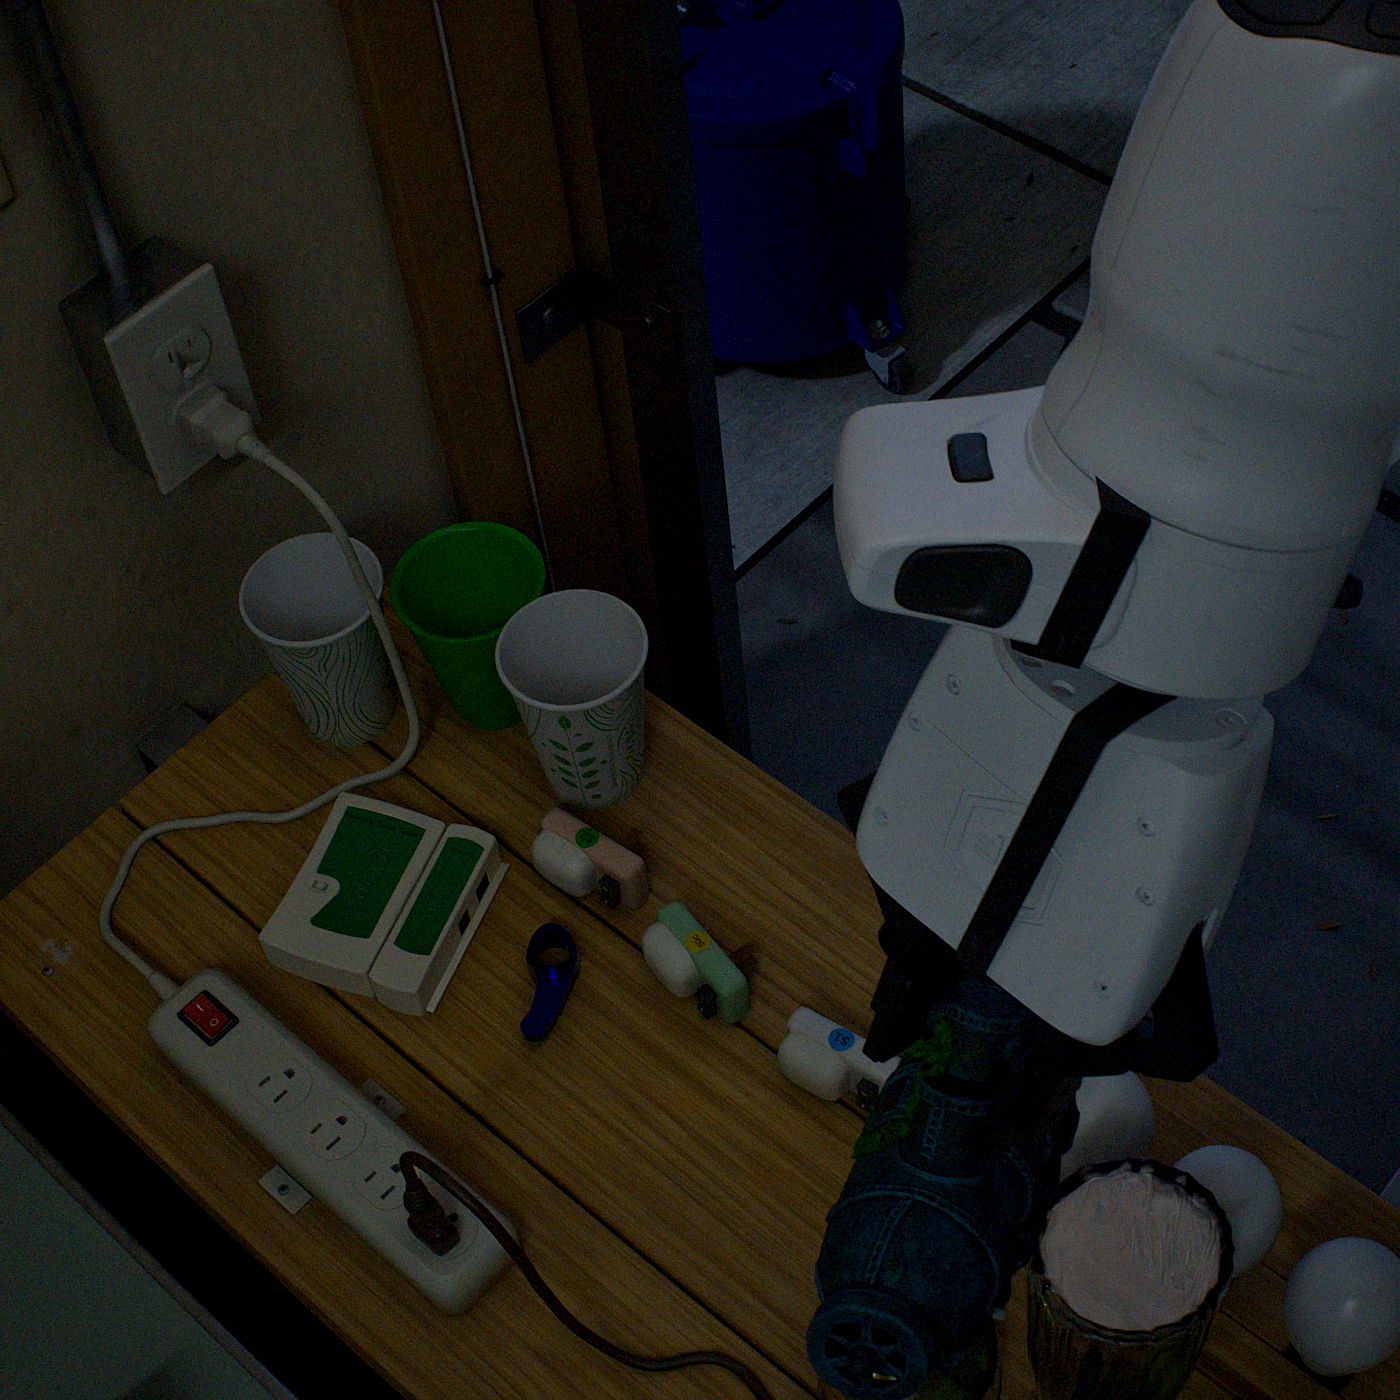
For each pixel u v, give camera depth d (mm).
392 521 1452
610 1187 1132
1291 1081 1939
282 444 1334
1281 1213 991
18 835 1332
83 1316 1089
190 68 1129
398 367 1378
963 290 2565
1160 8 2859
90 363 1162
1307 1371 1017
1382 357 506
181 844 1281
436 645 1231
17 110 1059
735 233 2301
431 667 1272
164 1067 1194
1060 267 2575
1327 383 507
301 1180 1132
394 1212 1098
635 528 1664
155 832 1283
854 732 2206
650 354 1444
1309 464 526
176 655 1359
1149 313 517
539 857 1222
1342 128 475
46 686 1286
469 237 1334
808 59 2196
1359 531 550
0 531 1197
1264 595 545
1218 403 518
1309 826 2095
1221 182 492
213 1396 1059
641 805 1271
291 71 1183
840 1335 665
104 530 1257
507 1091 1170
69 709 1311
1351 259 489
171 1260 1708
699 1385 1064
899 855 657
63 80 1046
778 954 1206
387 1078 1180
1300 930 2029
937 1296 671
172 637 1348
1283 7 481
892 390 2471
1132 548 539
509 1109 1163
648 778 1282
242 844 1278
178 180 1163
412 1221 1081
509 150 1319
